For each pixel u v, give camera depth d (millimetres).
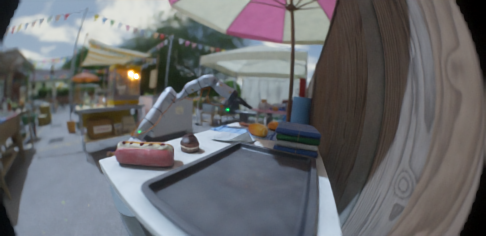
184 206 192
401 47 120
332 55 776
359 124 363
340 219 295
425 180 59
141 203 176
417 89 98
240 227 164
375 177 209
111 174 223
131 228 492
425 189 54
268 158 425
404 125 135
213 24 1902
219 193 241
